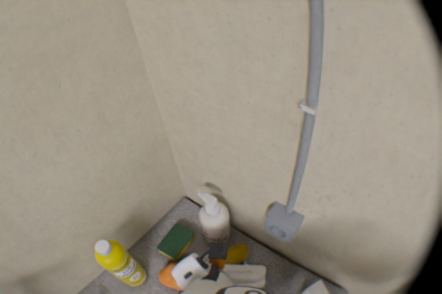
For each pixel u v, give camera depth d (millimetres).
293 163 388
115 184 588
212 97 439
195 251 668
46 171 445
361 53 203
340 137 289
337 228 386
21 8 303
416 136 189
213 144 528
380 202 279
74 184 503
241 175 523
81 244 574
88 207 552
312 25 217
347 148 288
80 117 461
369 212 305
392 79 187
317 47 229
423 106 165
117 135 541
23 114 376
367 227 322
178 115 555
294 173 380
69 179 490
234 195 598
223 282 415
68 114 440
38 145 416
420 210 214
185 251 674
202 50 383
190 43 391
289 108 331
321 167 345
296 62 278
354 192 314
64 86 414
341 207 353
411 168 211
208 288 385
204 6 322
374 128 238
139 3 408
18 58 335
